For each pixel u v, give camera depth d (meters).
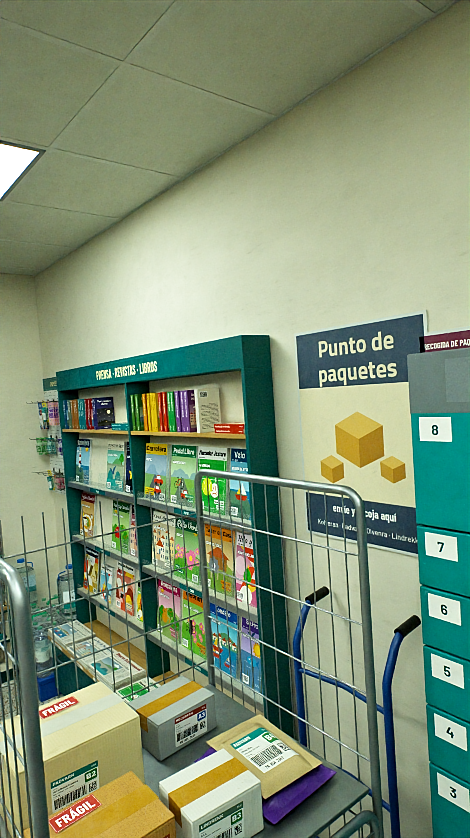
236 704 1.493
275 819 1.068
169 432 2.377
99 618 3.487
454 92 1.397
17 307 3.883
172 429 2.358
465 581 1.058
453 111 1.403
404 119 1.515
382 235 1.602
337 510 1.824
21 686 0.696
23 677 0.694
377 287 1.632
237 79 1.647
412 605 1.628
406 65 1.496
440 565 1.098
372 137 1.601
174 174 2.320
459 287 1.430
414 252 1.525
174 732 1.306
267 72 1.621
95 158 2.110
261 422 1.981
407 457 1.591
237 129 1.961
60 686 3.289
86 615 3.480
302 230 1.851
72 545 3.425
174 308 2.522
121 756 1.157
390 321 1.598
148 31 1.402
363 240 1.657
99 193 2.474
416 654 1.632
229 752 1.208
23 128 1.849
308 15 1.385
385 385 1.631
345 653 1.858
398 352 1.585
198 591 2.309
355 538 1.772
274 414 2.021
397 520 1.637
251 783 1.051
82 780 1.102
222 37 1.447
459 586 1.069
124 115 1.810
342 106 1.677
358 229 1.668
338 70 1.636
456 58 1.385
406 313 1.554
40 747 0.706
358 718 1.837
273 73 1.628
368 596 1.123
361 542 1.117
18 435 3.883
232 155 2.106
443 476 1.076
